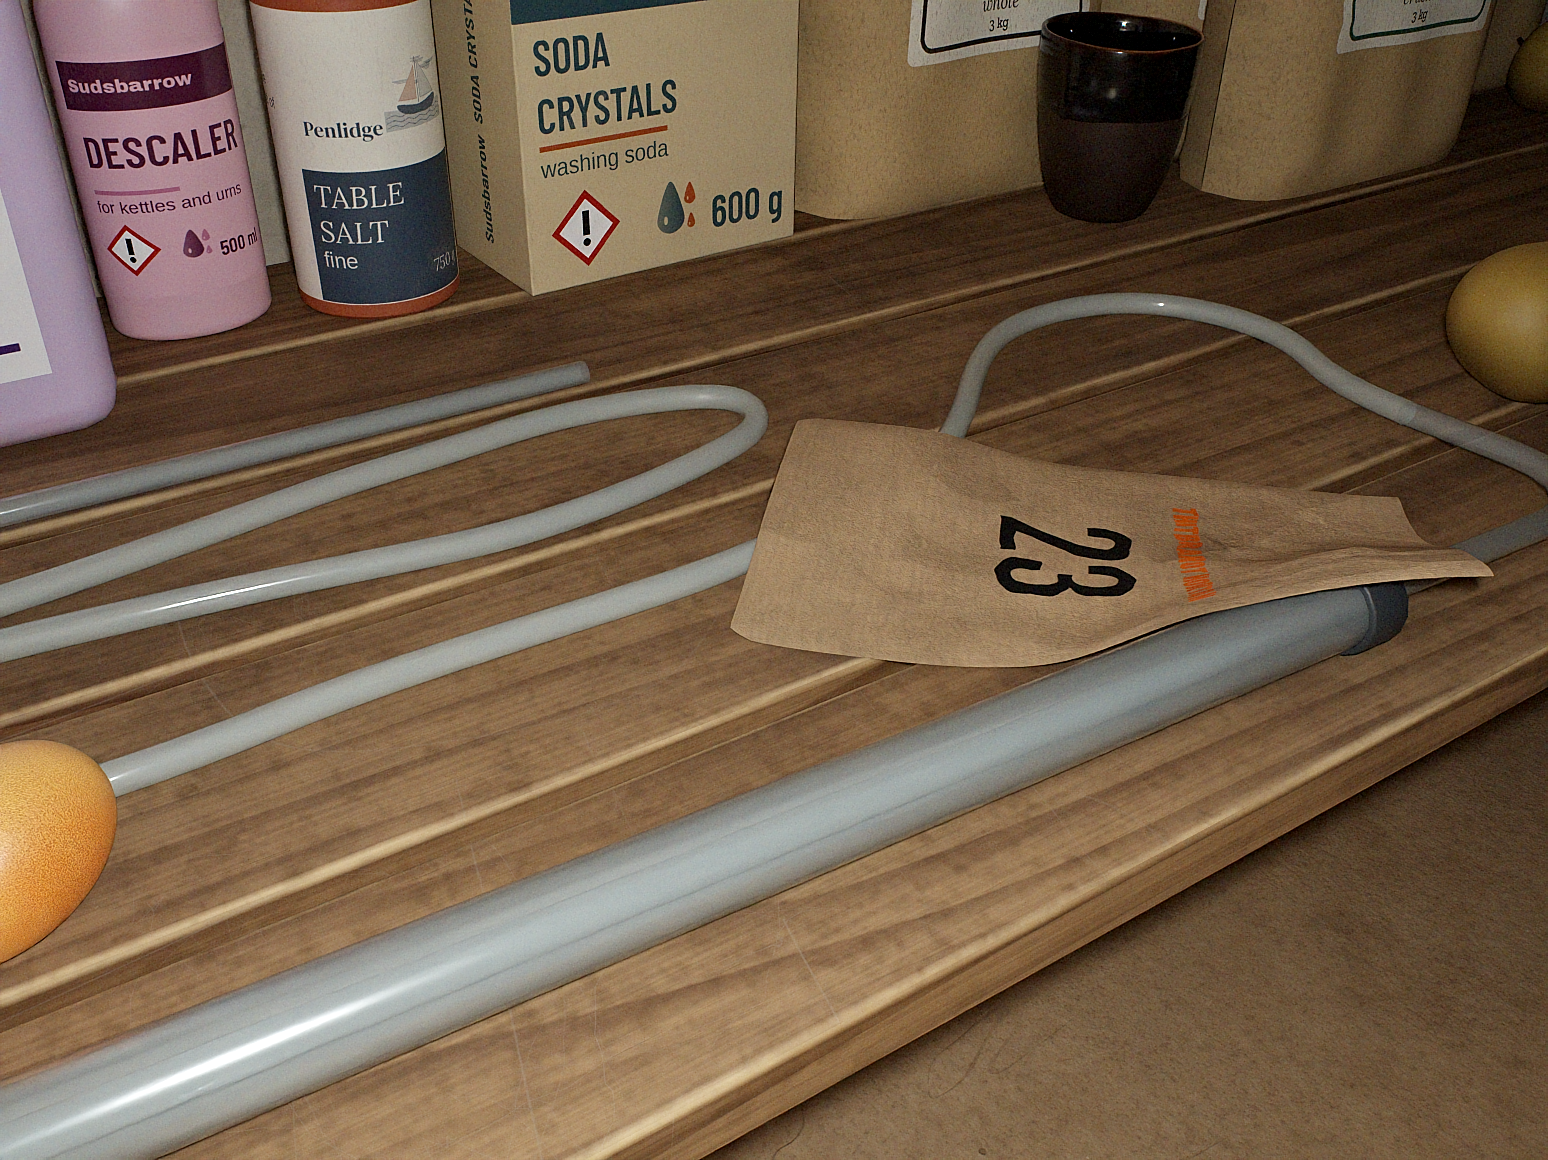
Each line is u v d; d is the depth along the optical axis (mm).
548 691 414
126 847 358
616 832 365
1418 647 438
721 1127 308
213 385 580
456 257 660
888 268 700
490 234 680
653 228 684
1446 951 617
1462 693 421
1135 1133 539
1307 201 794
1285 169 781
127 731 396
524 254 656
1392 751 411
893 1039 331
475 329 631
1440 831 680
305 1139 289
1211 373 603
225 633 435
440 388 580
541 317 643
